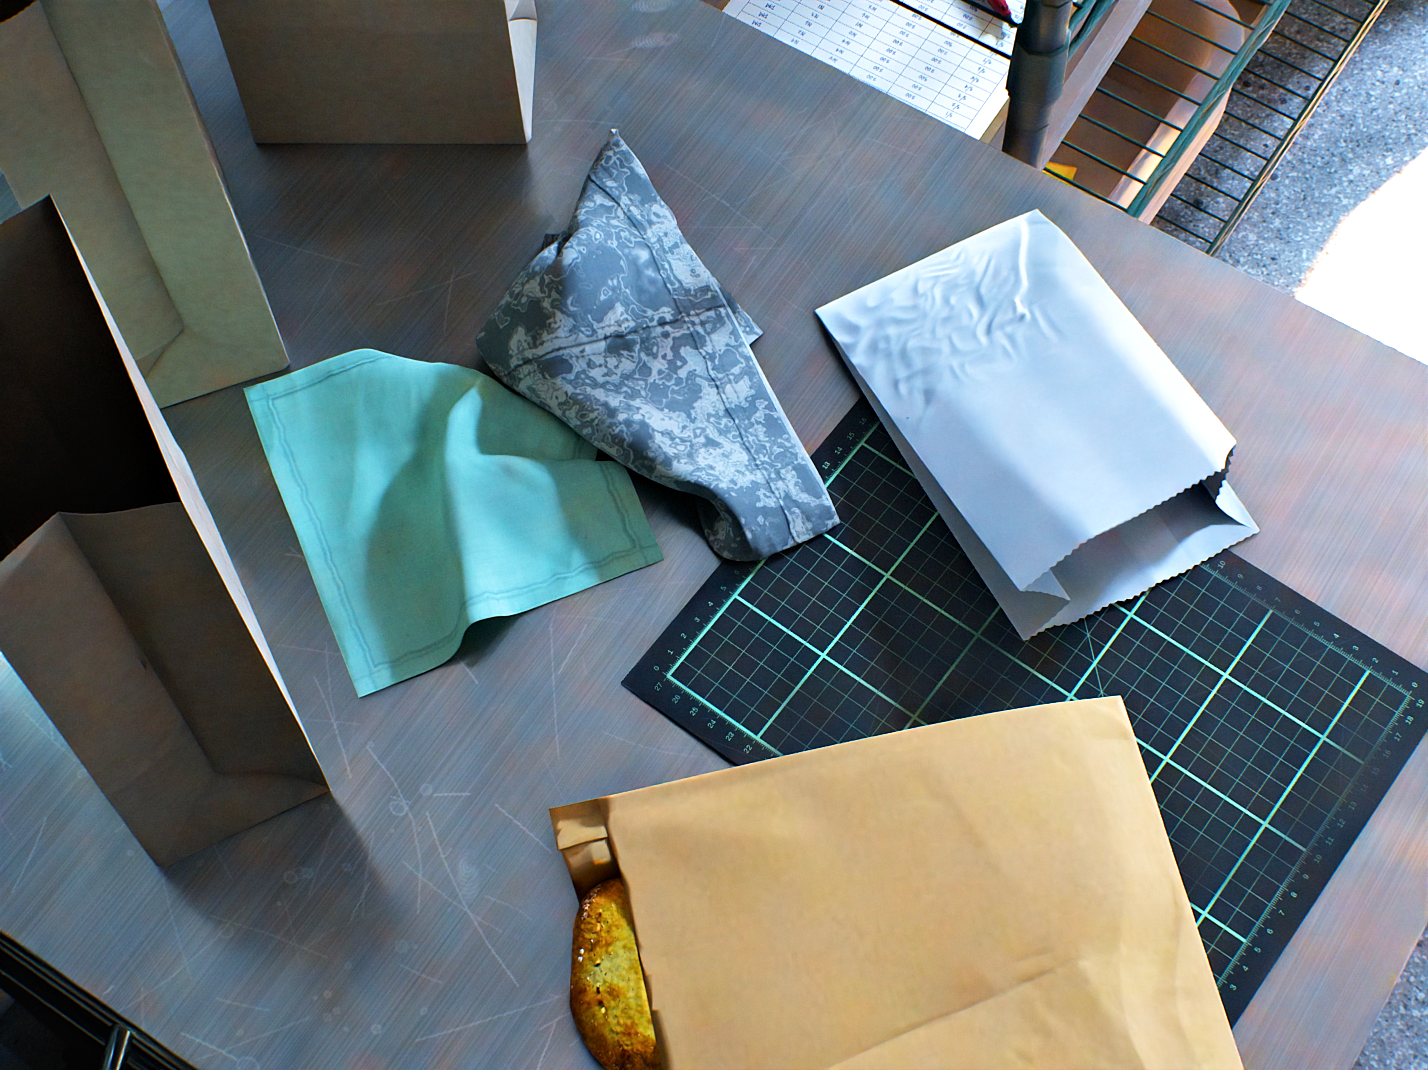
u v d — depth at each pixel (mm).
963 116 1531
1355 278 2196
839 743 955
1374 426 1029
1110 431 982
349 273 1076
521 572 996
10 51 819
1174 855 930
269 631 987
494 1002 908
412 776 954
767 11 1577
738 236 1083
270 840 942
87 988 913
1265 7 1983
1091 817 917
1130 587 986
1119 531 1000
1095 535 999
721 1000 883
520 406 1030
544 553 1002
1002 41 1562
